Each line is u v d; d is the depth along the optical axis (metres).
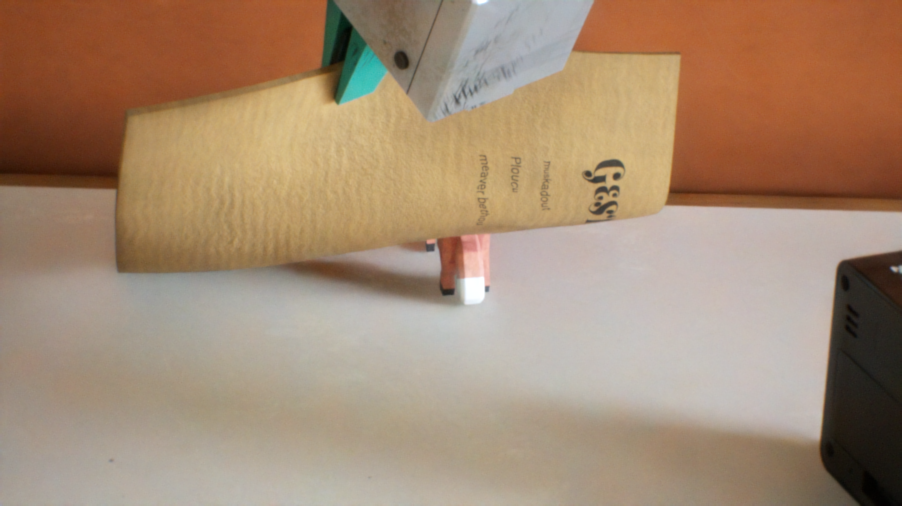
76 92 0.993
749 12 0.963
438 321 0.861
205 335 0.848
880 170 0.992
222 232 0.832
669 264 0.910
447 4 0.687
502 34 0.702
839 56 0.969
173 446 0.772
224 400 0.802
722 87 0.978
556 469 0.761
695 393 0.811
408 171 0.827
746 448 0.775
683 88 0.979
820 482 0.755
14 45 0.985
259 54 0.982
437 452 0.770
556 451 0.772
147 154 0.786
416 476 0.755
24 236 0.927
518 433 0.783
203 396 0.804
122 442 0.774
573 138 0.823
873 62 0.970
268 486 0.748
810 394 0.811
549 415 0.795
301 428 0.784
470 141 0.824
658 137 0.827
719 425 0.790
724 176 0.996
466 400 0.804
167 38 0.980
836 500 0.745
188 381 0.815
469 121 0.822
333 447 0.772
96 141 1.003
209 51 0.982
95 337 0.845
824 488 0.751
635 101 0.820
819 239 0.933
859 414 0.732
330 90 0.803
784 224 0.947
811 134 0.986
